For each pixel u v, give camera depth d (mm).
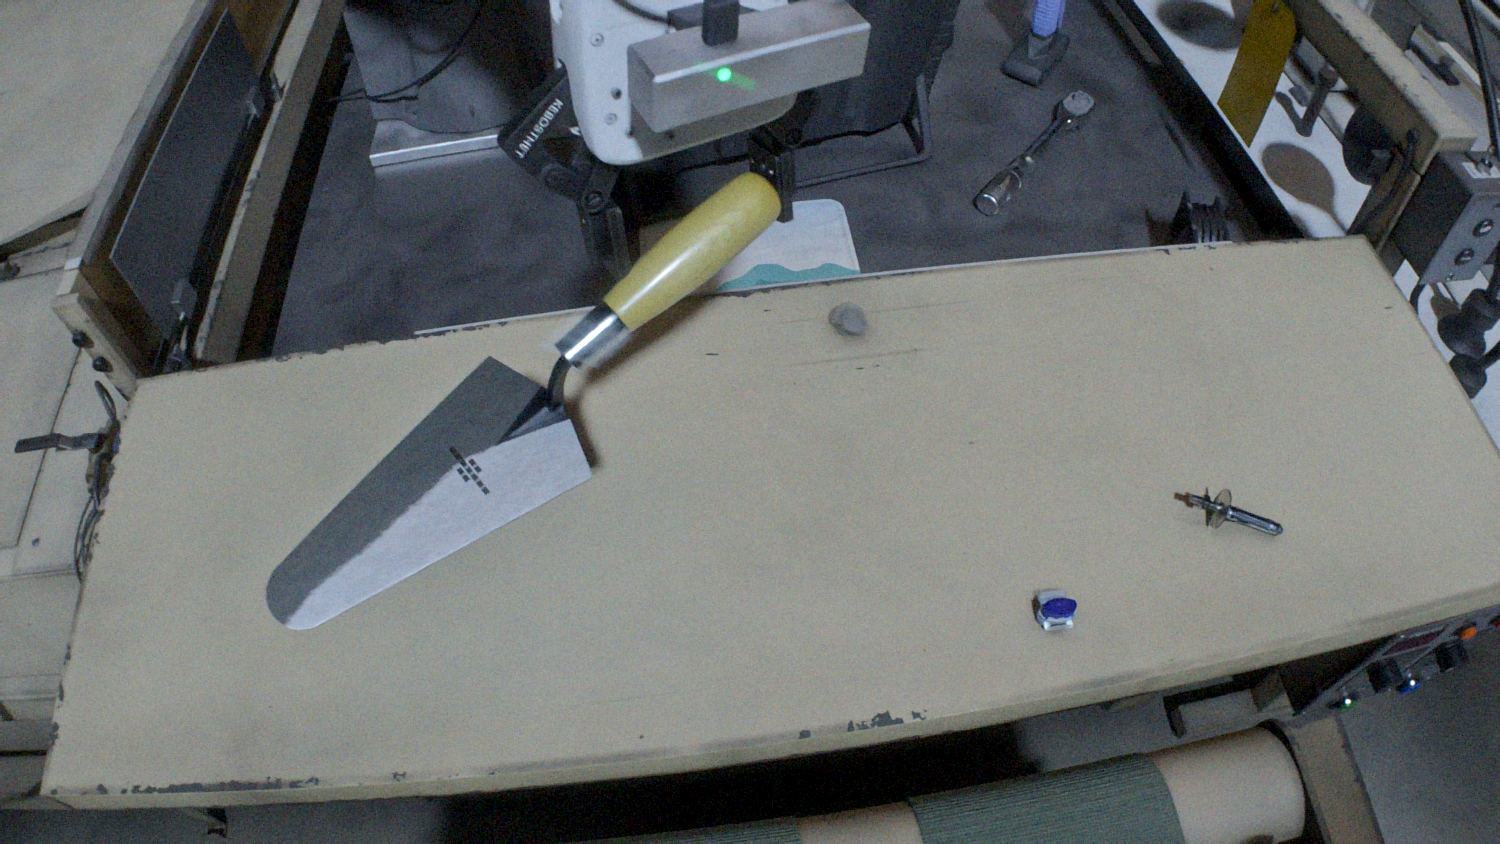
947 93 1119
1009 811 530
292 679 541
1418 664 704
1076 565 572
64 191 867
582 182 413
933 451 624
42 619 706
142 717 524
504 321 701
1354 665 669
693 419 644
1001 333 680
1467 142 637
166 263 740
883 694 531
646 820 1415
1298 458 611
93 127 933
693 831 551
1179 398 643
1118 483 605
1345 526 578
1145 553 575
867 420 640
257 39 987
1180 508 592
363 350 691
